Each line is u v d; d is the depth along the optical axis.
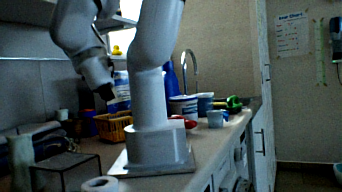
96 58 0.508
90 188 0.302
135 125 0.578
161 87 0.575
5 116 0.804
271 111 2.523
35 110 0.900
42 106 0.926
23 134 0.484
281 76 2.610
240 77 1.783
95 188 0.300
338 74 2.407
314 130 2.539
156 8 0.456
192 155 0.595
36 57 0.926
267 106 2.120
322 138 2.518
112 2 0.528
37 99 0.909
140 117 0.565
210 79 1.872
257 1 1.829
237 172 1.016
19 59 0.861
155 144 0.542
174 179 0.491
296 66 2.545
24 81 0.868
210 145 0.693
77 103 1.080
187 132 0.872
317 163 2.550
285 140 2.659
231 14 1.764
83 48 0.507
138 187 0.470
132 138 0.555
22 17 0.808
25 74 0.873
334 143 2.480
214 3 1.803
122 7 1.705
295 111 2.591
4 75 0.808
